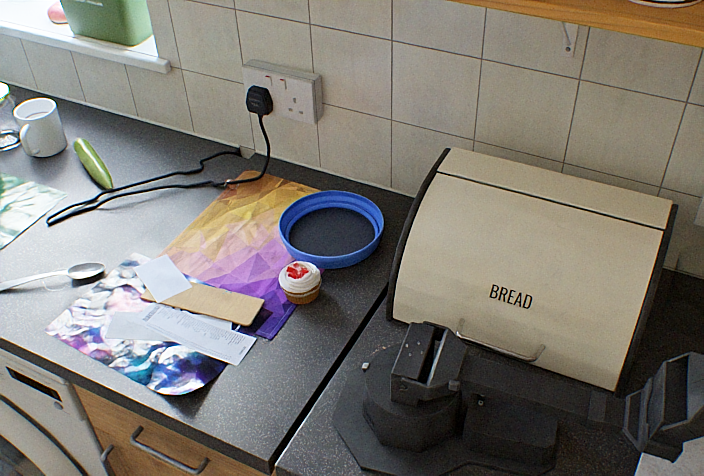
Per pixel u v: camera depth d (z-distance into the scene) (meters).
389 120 1.291
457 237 1.067
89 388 1.098
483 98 1.175
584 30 1.028
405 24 1.156
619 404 0.877
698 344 1.088
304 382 1.060
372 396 0.937
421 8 1.125
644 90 1.042
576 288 1.003
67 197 1.403
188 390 1.038
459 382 0.876
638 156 1.111
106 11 1.450
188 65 1.435
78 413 1.227
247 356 1.099
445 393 0.897
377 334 1.124
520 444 0.915
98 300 1.194
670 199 1.130
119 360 1.098
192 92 1.478
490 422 0.935
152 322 1.152
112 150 1.517
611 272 0.995
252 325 1.142
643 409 0.864
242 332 1.132
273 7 1.253
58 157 1.504
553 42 1.061
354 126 1.337
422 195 1.104
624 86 1.052
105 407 1.177
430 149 1.289
